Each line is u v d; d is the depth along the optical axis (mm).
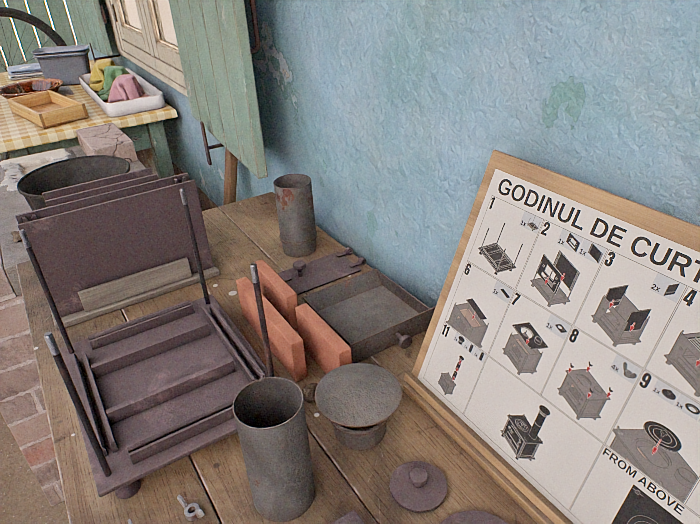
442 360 720
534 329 610
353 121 985
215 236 1187
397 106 857
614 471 535
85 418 575
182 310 867
